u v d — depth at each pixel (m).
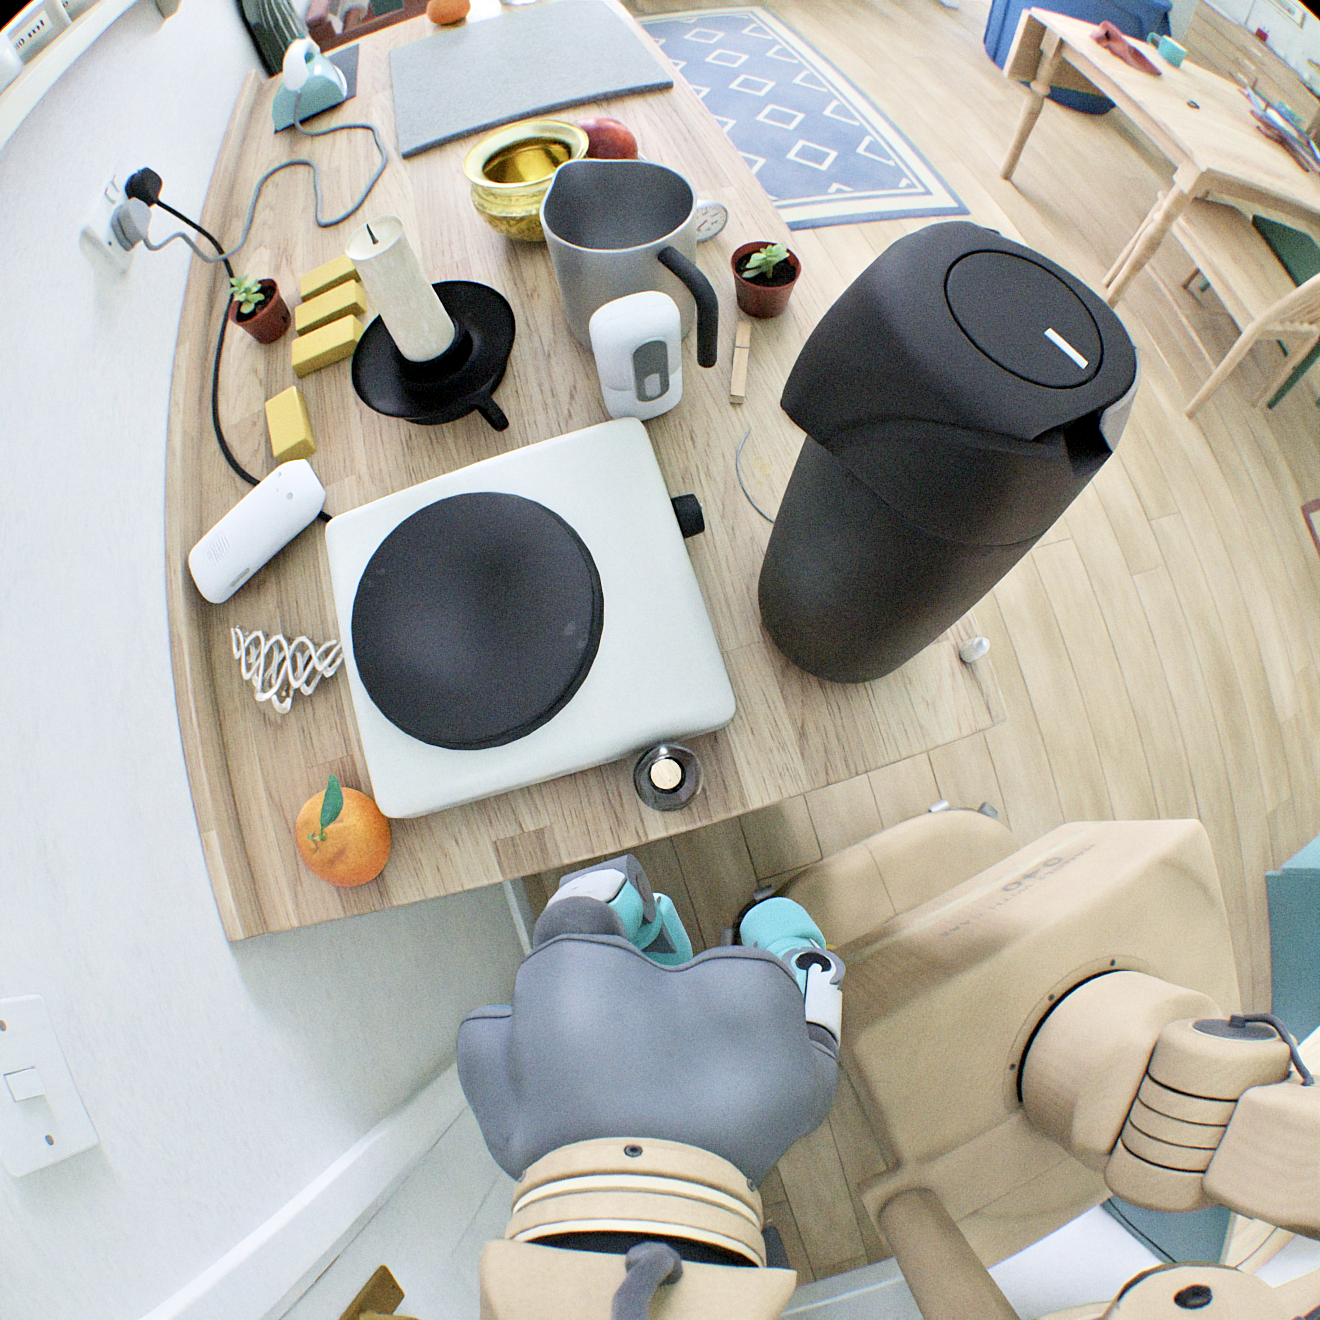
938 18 1.850
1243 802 1.326
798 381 0.230
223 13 0.504
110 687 0.397
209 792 0.470
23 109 0.084
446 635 0.444
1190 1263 0.075
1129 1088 0.345
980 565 0.262
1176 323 1.541
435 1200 0.566
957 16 1.863
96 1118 0.231
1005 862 0.750
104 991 0.294
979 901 0.661
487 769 0.441
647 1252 0.105
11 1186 0.131
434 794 0.441
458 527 0.453
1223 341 1.533
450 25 0.679
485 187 0.497
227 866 0.462
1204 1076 0.276
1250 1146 0.216
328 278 0.558
